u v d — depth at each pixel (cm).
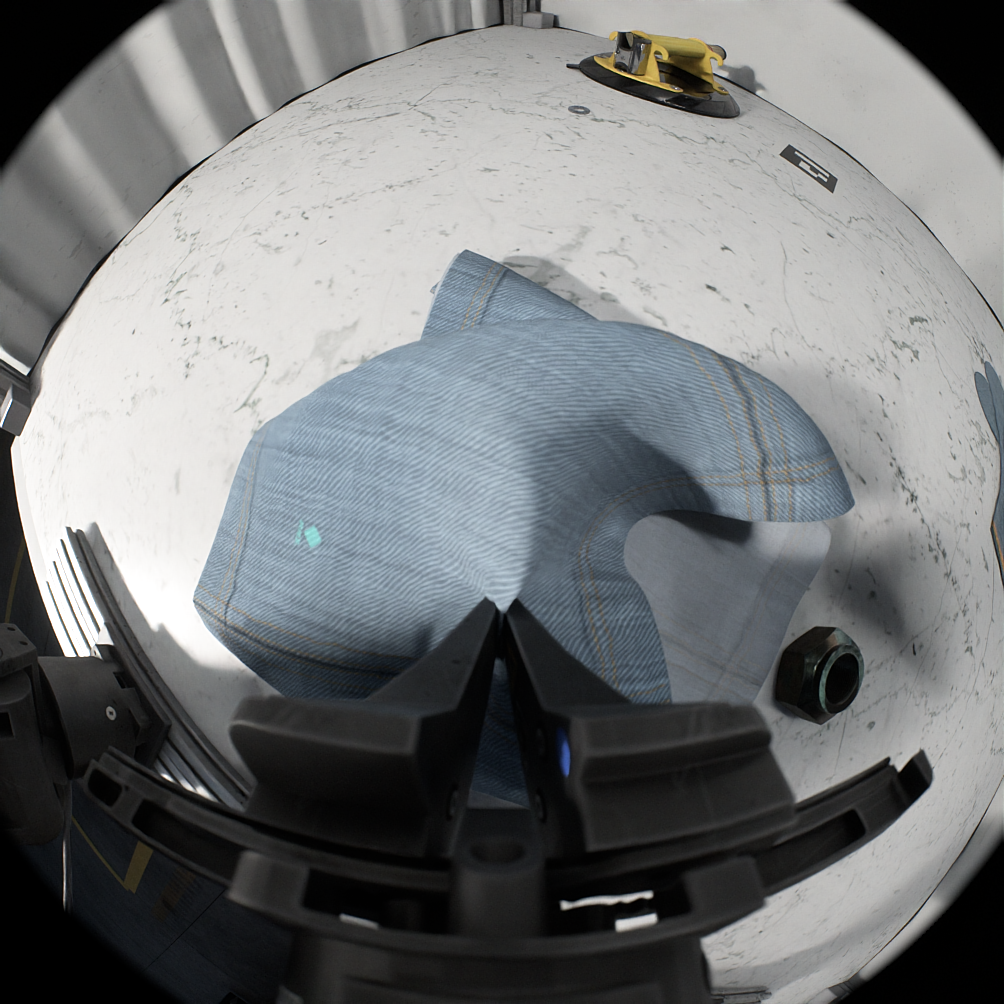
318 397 13.0
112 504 18.1
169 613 16.7
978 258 19.7
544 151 23.4
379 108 26.4
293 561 14.2
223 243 22.4
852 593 16.4
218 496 18.1
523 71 28.2
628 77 25.5
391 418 12.2
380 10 23.0
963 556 16.4
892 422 18.5
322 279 20.8
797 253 21.4
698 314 19.9
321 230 21.9
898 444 18.2
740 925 11.8
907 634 15.6
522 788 12.7
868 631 15.9
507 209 21.7
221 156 26.8
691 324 19.7
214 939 58.8
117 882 57.5
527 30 34.6
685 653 16.1
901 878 9.6
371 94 27.7
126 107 11.7
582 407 11.1
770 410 11.1
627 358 10.8
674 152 23.9
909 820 11.9
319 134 25.7
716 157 24.1
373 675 14.1
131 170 19.3
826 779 14.1
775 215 22.4
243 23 12.6
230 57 16.6
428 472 12.0
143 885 61.9
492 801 15.0
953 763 12.4
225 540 15.4
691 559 16.8
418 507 12.7
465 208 21.8
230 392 19.3
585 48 31.6
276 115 28.4
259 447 15.2
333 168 23.8
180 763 13.1
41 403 20.6
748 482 12.7
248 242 22.2
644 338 10.8
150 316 21.3
